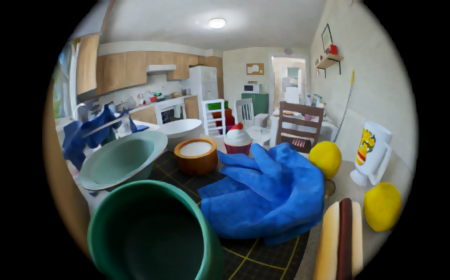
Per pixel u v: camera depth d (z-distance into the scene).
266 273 0.057
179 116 2.552
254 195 0.149
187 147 0.258
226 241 0.104
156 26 1.152
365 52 0.244
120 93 1.673
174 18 1.100
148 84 2.272
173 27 1.398
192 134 0.287
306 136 0.952
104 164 0.154
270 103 3.651
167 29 1.402
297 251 0.074
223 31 1.964
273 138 1.325
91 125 0.128
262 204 0.138
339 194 0.134
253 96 3.398
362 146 0.125
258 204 0.137
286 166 0.187
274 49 2.883
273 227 0.090
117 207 0.070
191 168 0.214
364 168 0.113
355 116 0.565
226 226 0.107
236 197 0.139
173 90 3.013
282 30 1.667
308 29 1.288
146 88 2.254
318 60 1.623
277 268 0.060
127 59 1.368
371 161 0.098
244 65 3.552
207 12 1.132
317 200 0.091
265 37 2.224
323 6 0.461
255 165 0.205
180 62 2.618
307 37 1.655
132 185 0.087
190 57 2.862
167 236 0.091
